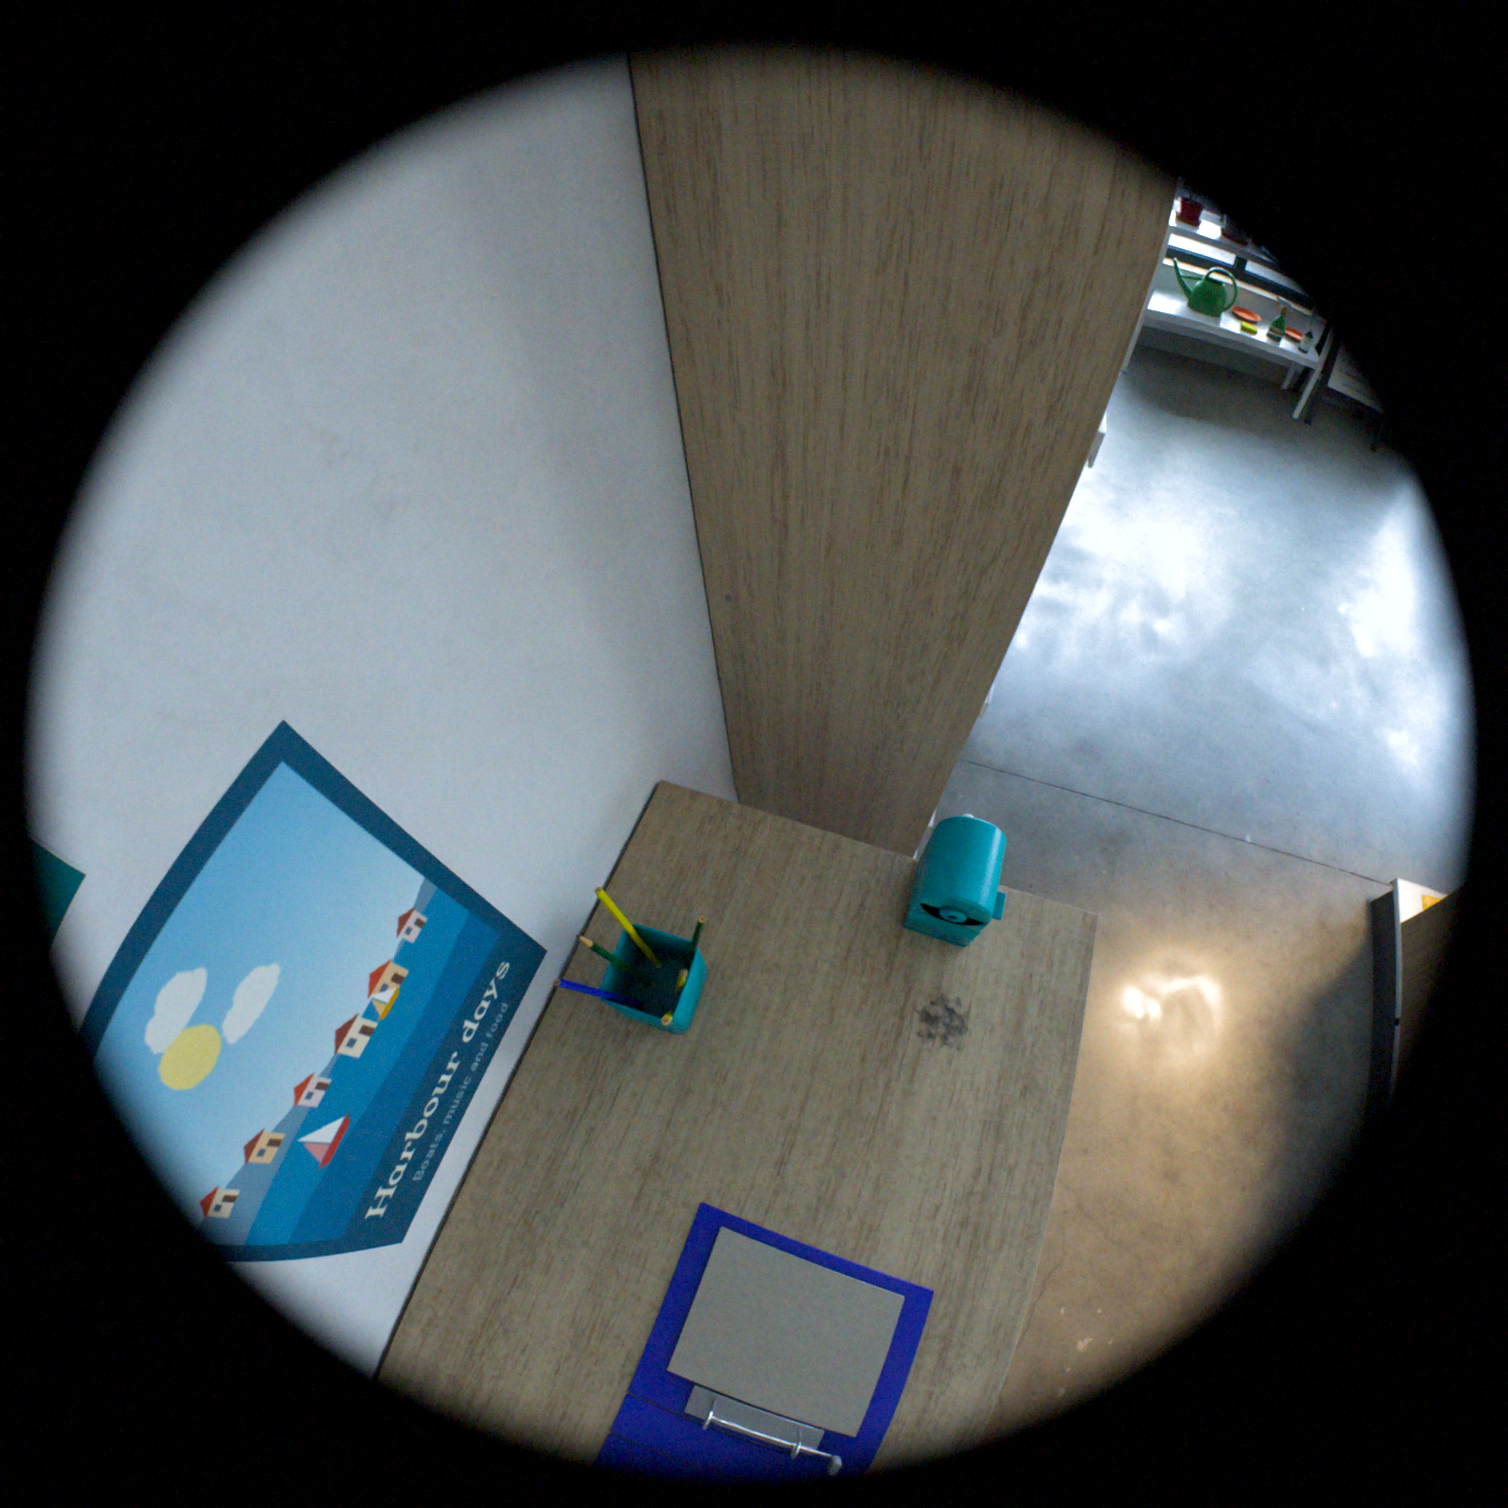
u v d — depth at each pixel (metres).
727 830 0.773
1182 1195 1.231
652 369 0.522
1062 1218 1.237
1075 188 0.332
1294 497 2.410
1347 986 1.421
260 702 0.279
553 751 0.554
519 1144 0.605
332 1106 0.389
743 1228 0.557
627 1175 0.587
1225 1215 1.194
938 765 0.925
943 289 0.419
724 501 0.659
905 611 0.698
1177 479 2.474
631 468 0.541
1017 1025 0.640
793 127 0.358
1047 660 2.006
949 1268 0.531
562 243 0.369
